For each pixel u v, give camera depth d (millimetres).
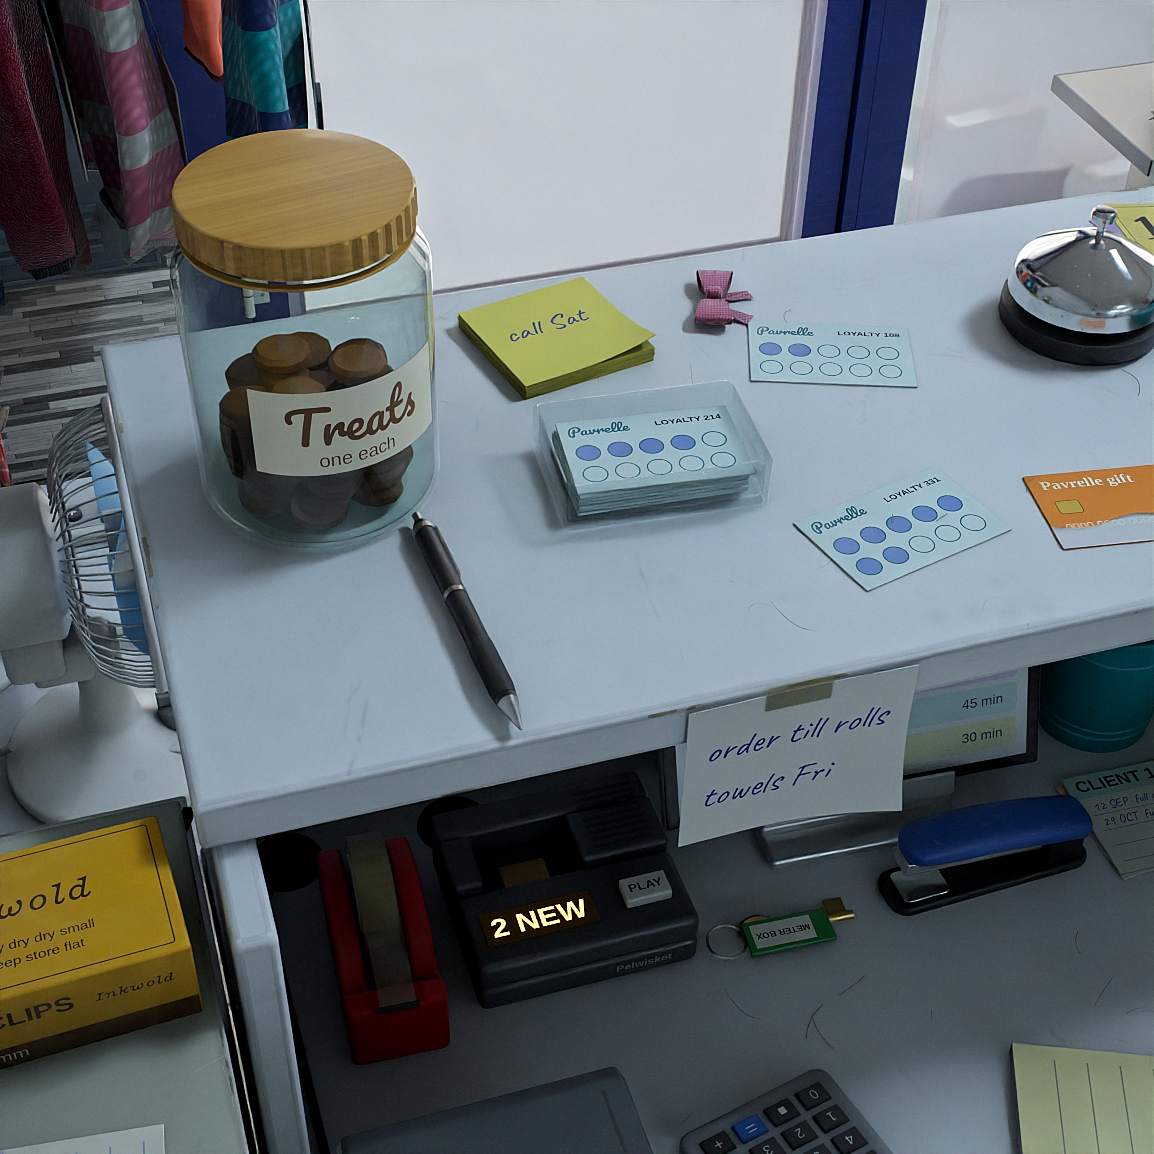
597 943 952
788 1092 916
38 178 937
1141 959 996
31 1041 674
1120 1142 901
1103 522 832
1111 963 994
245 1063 938
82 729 1259
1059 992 979
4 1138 657
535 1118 782
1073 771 1102
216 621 775
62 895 689
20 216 951
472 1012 964
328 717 732
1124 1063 936
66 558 1111
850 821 1059
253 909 689
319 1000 968
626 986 978
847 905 1022
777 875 1037
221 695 741
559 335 930
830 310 967
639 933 957
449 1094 926
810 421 891
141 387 905
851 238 1025
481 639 752
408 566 804
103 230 2227
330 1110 918
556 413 893
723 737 759
